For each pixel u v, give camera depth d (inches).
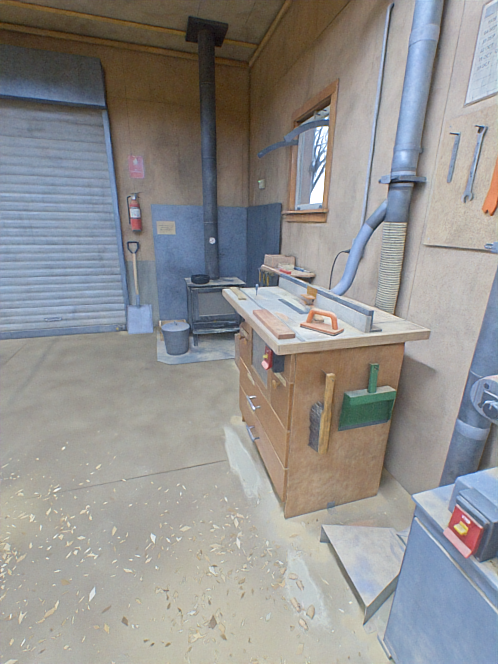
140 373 108.71
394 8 56.28
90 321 144.23
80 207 130.59
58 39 113.91
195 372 110.17
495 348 38.84
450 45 46.64
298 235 101.19
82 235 133.68
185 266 150.60
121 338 140.52
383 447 57.51
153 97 127.25
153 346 132.24
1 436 76.13
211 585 45.76
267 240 126.24
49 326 140.00
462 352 48.55
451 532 27.11
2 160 119.12
